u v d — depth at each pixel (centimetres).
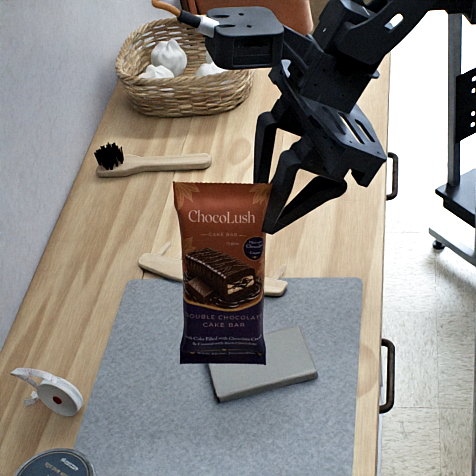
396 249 258.3
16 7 115.0
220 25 65.1
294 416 99.6
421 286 246.3
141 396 104.5
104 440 100.6
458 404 216.0
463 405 215.6
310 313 110.7
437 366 225.3
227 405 101.9
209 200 74.7
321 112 68.0
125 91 148.6
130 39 153.4
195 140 141.9
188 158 136.4
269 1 204.3
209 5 206.6
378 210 123.8
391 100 313.7
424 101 310.7
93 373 108.7
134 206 131.5
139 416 102.4
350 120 70.0
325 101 69.8
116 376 107.3
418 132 298.0
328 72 68.4
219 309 80.8
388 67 150.1
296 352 104.8
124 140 144.4
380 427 200.6
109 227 128.7
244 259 77.3
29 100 123.1
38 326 115.8
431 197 273.0
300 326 109.4
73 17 139.1
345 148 65.3
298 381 102.6
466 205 242.3
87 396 106.1
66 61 136.1
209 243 76.2
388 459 207.3
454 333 232.5
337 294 112.5
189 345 83.9
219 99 144.3
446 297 242.1
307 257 118.8
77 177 138.7
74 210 132.7
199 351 84.7
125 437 100.5
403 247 258.5
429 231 255.8
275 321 110.5
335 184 71.9
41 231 126.3
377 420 99.6
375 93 145.0
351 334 107.3
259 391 102.3
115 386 106.2
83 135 142.4
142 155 140.7
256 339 83.1
